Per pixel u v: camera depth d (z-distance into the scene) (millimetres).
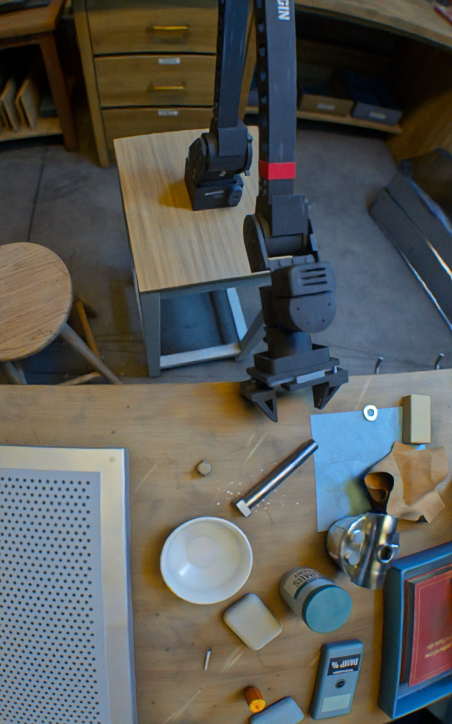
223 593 385
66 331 834
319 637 394
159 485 472
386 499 409
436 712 696
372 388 515
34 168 1668
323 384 447
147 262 677
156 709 359
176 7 922
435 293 1418
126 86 1231
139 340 1380
